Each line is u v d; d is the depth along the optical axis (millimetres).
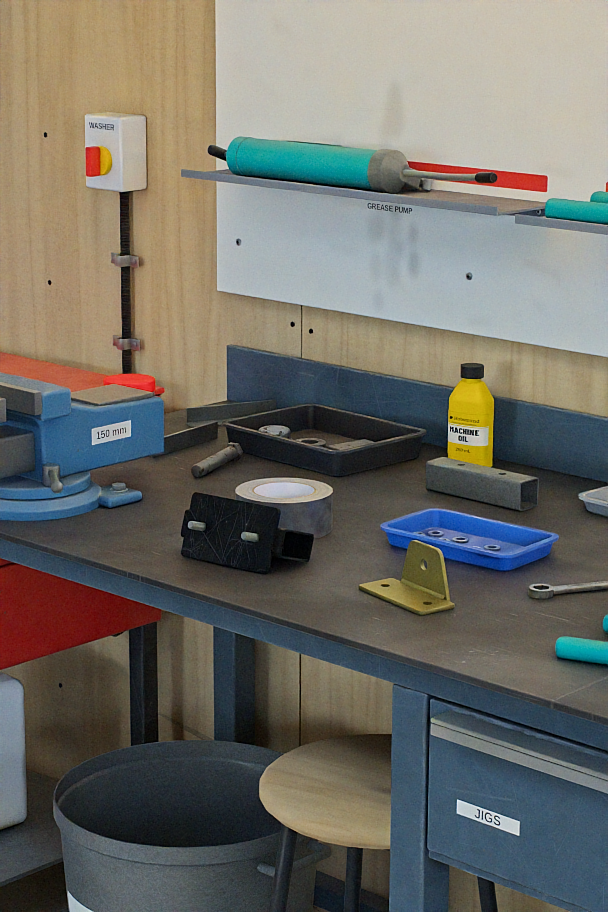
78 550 2650
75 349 3728
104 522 2772
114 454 2898
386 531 2660
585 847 2225
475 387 3015
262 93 3263
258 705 3568
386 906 3360
